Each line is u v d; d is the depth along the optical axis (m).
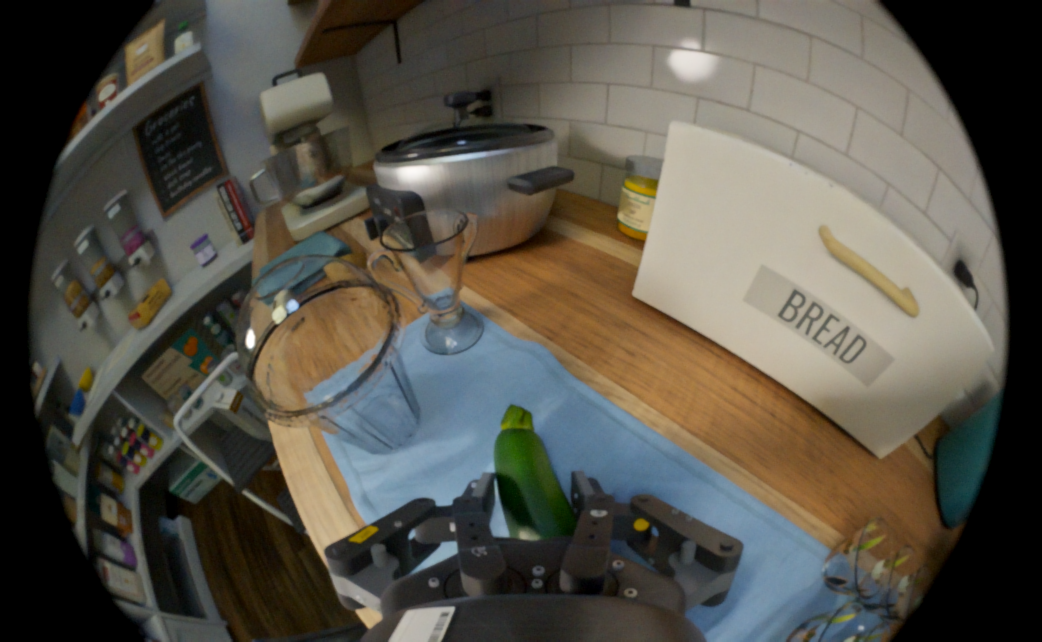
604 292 0.306
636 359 0.240
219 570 0.472
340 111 0.837
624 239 0.393
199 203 0.572
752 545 0.114
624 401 0.212
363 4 0.303
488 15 0.348
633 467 0.173
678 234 0.212
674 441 0.183
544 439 0.193
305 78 0.304
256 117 0.583
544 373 0.225
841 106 0.112
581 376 0.231
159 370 0.541
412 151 0.247
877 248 0.082
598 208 0.478
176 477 0.584
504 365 0.232
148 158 0.272
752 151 0.128
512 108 0.492
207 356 0.745
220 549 0.555
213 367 0.679
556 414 0.206
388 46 0.568
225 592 0.403
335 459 0.179
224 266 0.591
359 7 0.311
